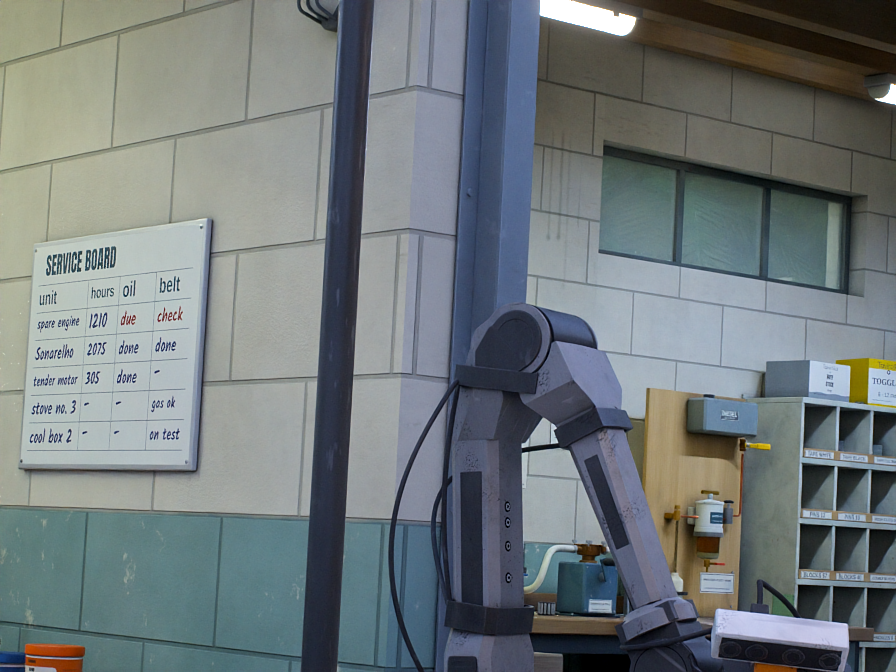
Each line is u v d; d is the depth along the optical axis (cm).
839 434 836.8
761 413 817.6
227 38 395.7
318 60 373.3
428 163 352.5
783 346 841.6
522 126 356.1
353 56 113.6
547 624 669.6
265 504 372.5
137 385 405.2
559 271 772.3
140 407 403.6
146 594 398.4
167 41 411.5
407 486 347.4
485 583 170.5
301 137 374.9
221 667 377.8
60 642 420.0
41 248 438.0
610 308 786.7
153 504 399.5
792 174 848.5
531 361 168.6
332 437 111.8
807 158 854.1
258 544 372.9
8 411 444.7
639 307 795.6
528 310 169.4
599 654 765.2
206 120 398.4
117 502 409.1
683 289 809.7
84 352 421.1
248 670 371.6
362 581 349.9
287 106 379.0
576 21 610.6
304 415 366.4
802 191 863.5
